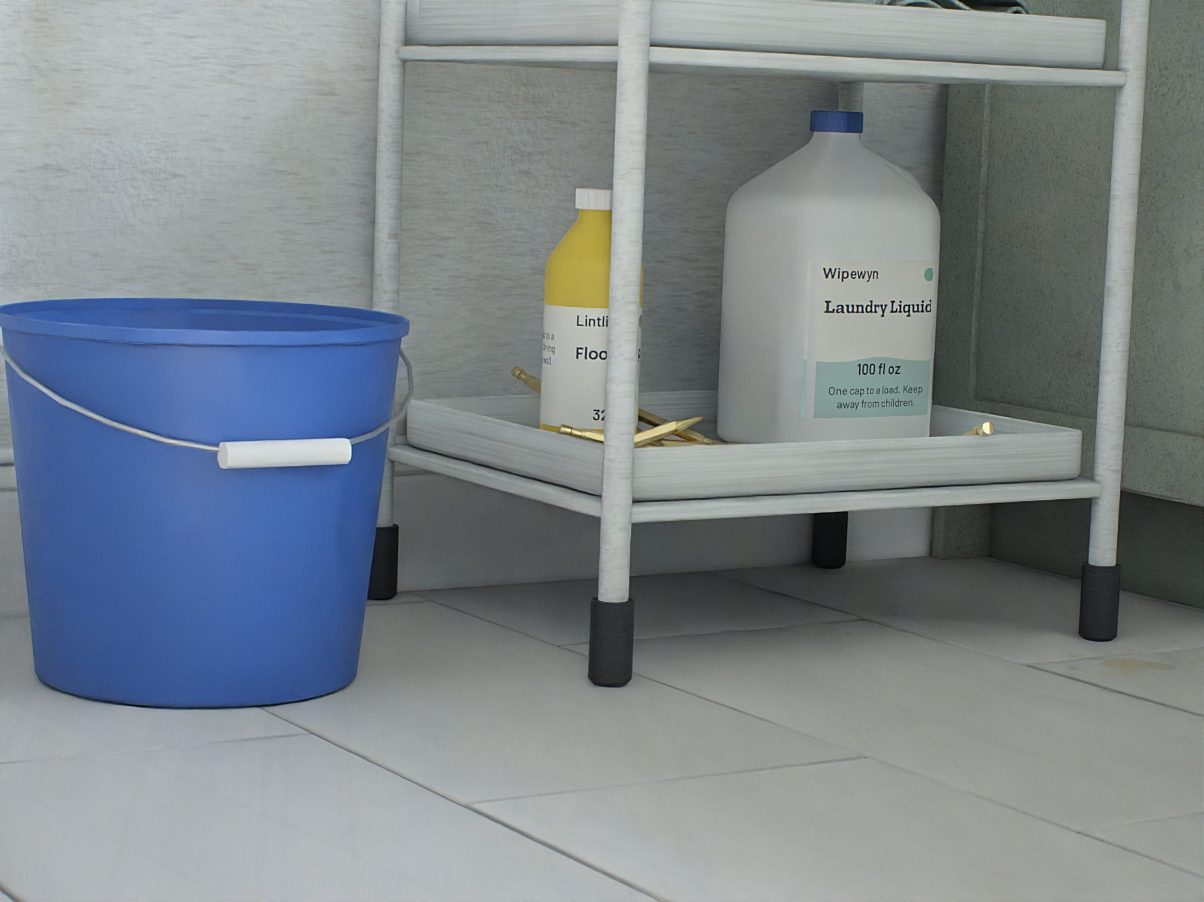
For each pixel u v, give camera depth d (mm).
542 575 2407
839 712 1924
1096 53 2173
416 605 2274
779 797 1674
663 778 1711
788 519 2542
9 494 2140
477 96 2330
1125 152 2177
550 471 2074
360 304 2296
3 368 2139
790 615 2291
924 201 2298
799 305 2258
